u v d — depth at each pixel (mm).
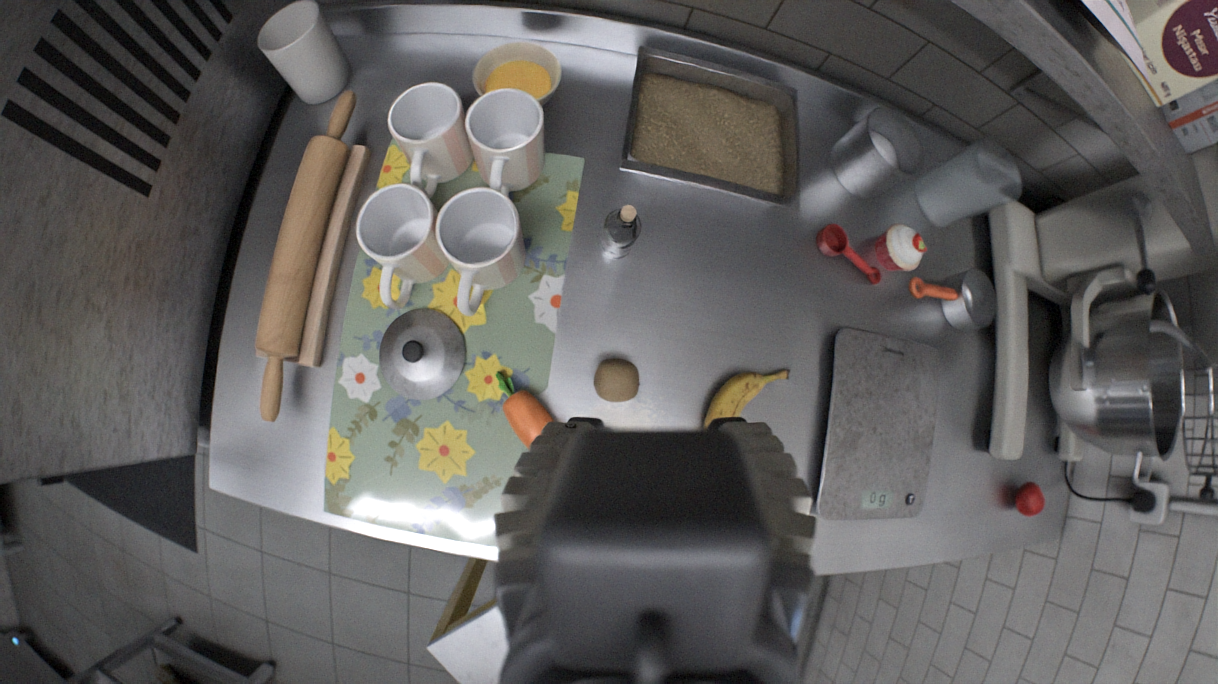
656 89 535
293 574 1215
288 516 1232
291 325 415
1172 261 299
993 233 581
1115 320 376
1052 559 618
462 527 472
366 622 1240
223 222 437
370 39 496
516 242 411
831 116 580
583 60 533
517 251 433
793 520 90
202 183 377
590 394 503
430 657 1260
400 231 478
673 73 531
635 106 496
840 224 564
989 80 404
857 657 1170
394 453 468
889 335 563
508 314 497
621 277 517
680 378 518
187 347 405
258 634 1162
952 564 922
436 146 414
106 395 269
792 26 448
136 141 250
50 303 184
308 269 428
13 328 141
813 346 544
